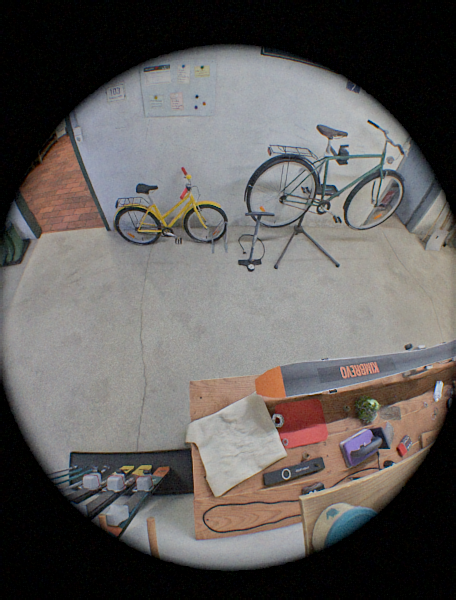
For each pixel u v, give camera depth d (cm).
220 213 217.2
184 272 227.3
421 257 277.0
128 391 166.5
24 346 173.3
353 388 95.7
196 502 71.0
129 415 158.1
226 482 72.8
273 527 68.3
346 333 207.5
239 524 68.4
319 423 87.1
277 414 84.9
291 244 260.6
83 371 170.0
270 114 168.7
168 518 89.3
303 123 176.0
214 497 72.4
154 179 206.7
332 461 80.5
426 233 305.4
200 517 68.7
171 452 148.4
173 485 138.2
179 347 187.7
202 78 140.7
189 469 144.2
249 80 145.6
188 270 229.0
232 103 159.4
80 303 199.9
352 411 90.6
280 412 88.4
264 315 209.9
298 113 168.7
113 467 139.2
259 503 72.3
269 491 74.4
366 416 86.0
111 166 188.4
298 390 77.0
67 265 220.4
